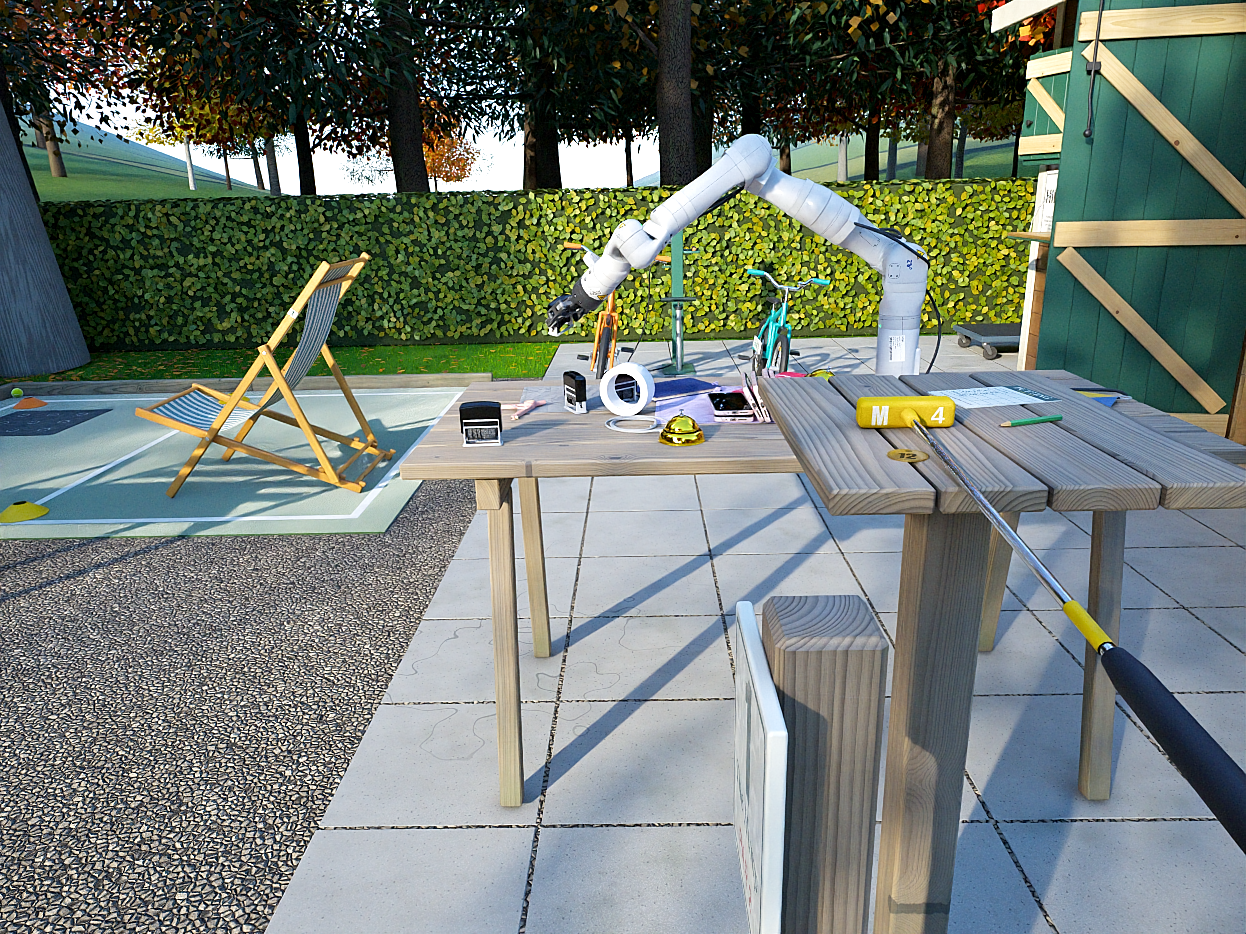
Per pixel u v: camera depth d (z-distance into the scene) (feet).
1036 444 2.980
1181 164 11.477
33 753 6.727
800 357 21.532
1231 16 10.838
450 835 5.744
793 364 20.687
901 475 2.698
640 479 12.738
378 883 5.357
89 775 6.451
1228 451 5.043
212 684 7.625
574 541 10.540
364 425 13.858
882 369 6.651
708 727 6.833
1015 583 9.137
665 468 5.119
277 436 15.472
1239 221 11.484
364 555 10.292
